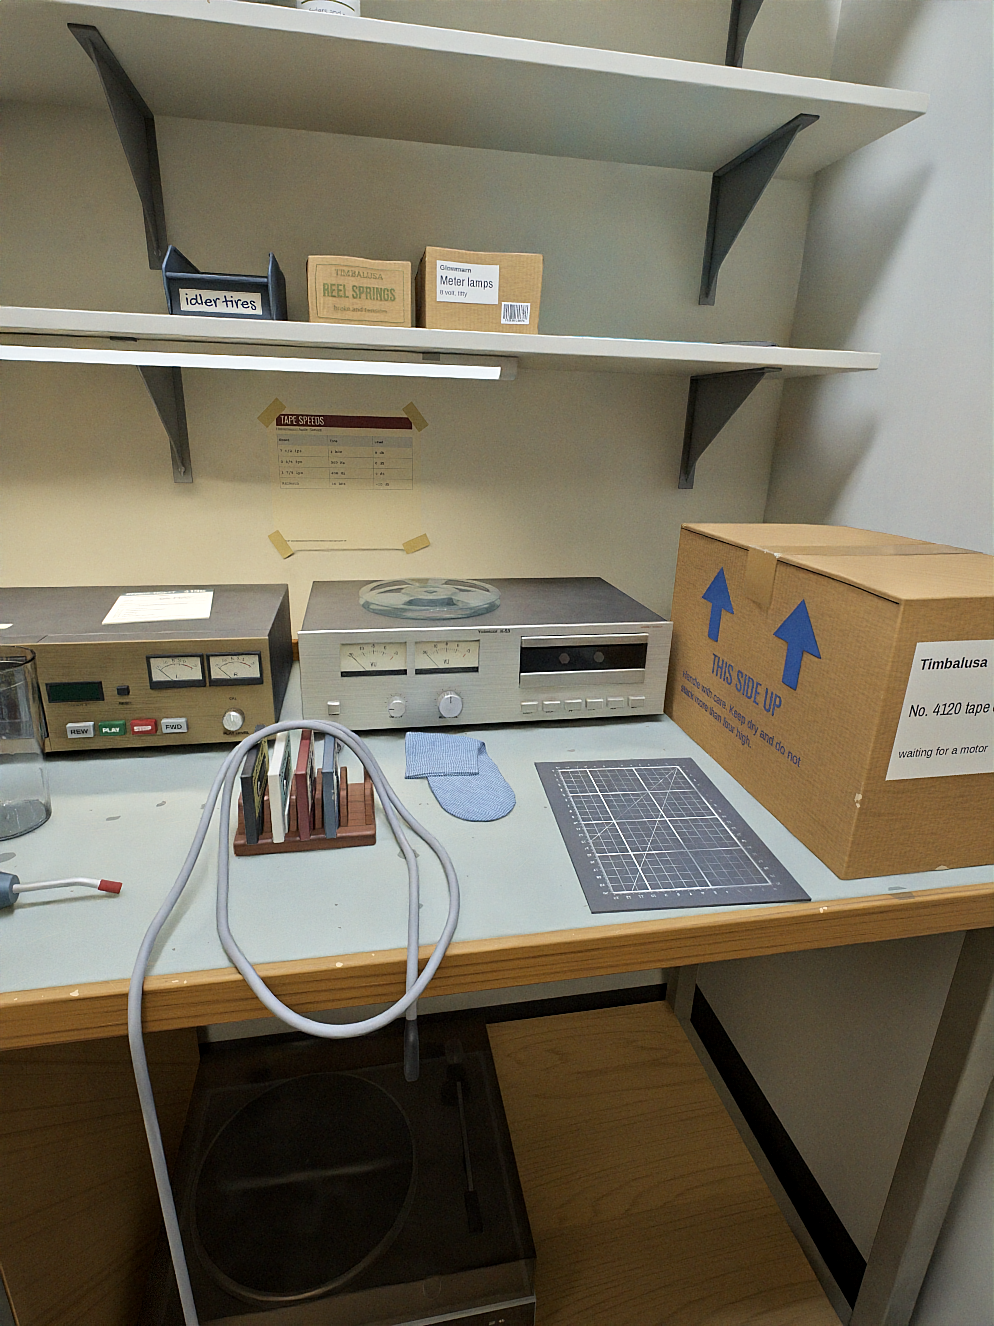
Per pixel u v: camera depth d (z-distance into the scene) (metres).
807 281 1.026
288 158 0.878
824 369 0.857
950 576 0.564
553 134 0.840
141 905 0.515
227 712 0.721
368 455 1.007
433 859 0.578
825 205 0.982
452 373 0.796
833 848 0.573
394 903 0.524
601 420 1.056
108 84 0.694
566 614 0.840
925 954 0.850
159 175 0.835
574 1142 1.104
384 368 0.779
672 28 0.911
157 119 0.841
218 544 1.010
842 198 0.948
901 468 0.862
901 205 0.848
